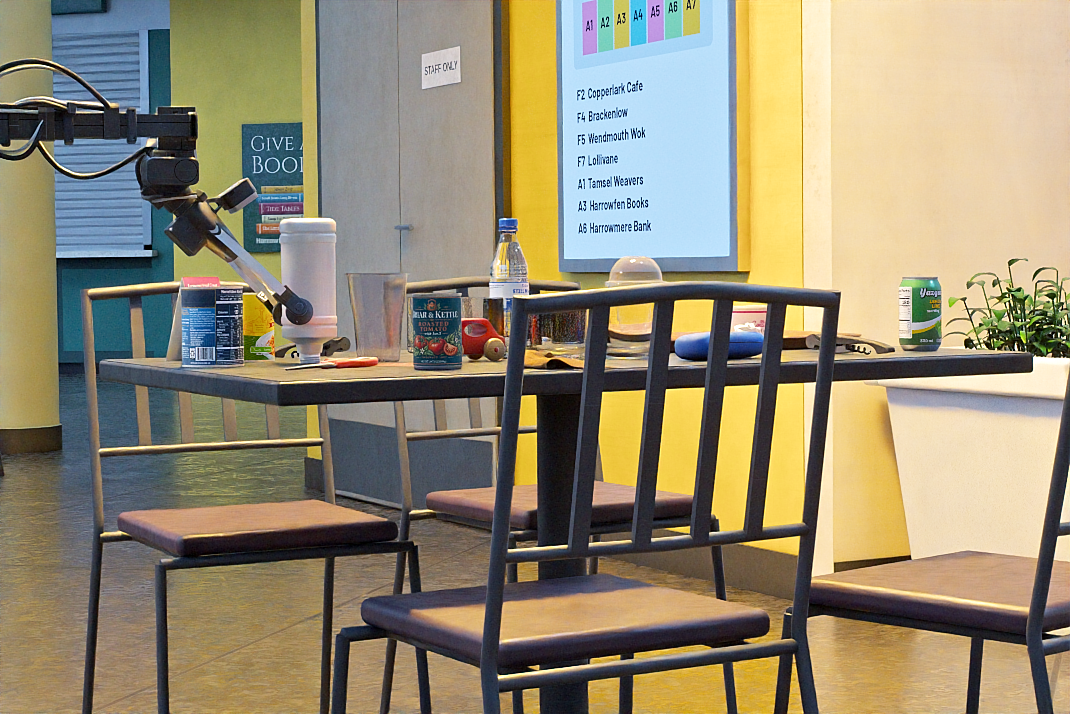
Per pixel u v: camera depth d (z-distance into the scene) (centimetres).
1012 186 544.9
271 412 373.6
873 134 522.3
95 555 355.9
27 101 272.8
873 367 295.3
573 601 255.2
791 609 270.8
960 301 537.6
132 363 304.3
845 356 301.9
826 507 522.1
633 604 252.4
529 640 231.0
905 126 527.1
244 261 288.8
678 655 238.7
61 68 268.4
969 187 537.9
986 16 538.9
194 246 288.9
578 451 224.6
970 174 537.9
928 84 530.3
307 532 332.0
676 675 438.7
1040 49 548.1
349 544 347.2
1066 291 555.1
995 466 480.9
